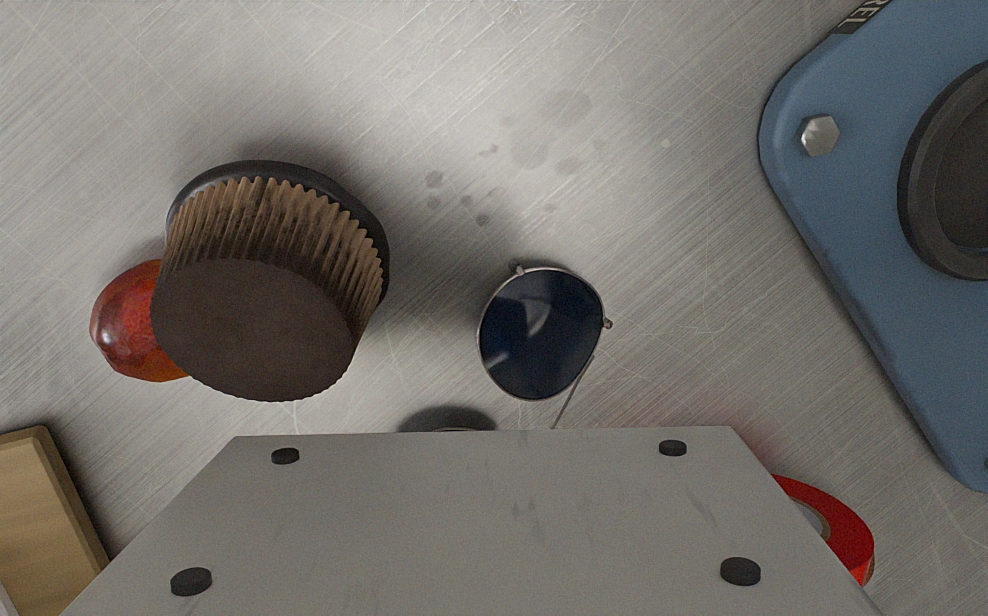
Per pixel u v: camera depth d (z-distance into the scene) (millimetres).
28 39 230
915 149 280
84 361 265
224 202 207
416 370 291
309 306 205
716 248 299
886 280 303
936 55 275
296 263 200
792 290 312
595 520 142
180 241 207
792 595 117
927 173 281
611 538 136
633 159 280
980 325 319
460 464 170
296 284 200
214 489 160
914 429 350
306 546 135
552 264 287
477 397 300
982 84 273
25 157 240
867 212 291
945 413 332
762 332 316
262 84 247
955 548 381
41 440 261
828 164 281
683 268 299
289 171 214
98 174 246
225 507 151
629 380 311
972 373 327
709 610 114
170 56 239
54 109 237
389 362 288
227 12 238
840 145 279
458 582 123
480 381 298
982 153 291
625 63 268
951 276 308
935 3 268
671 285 300
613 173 280
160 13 234
